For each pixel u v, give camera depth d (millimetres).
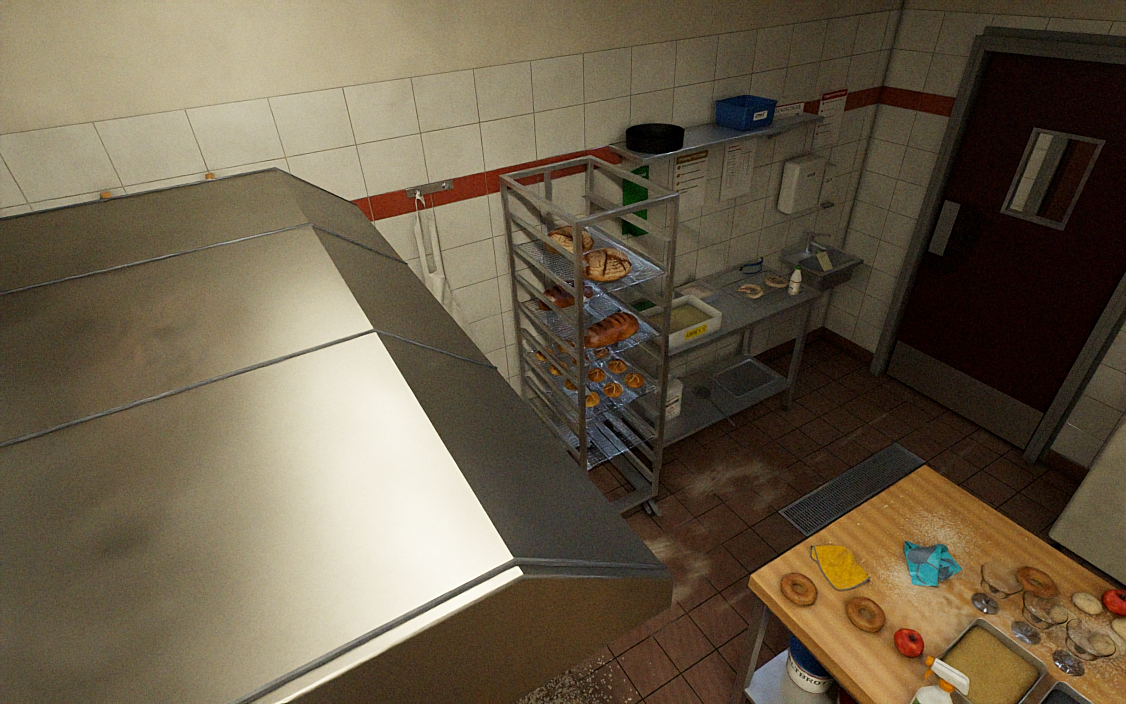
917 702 1490
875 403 3882
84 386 863
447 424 787
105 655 525
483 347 2941
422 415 777
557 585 609
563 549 658
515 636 615
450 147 2374
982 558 1893
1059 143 3874
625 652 2599
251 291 1087
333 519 640
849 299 4200
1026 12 2821
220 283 1120
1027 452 3385
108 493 686
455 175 2440
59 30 1656
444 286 2622
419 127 2277
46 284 1148
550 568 609
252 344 938
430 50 2167
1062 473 3325
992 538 1952
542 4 2292
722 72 2876
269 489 680
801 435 3666
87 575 595
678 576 2895
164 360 911
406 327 1058
